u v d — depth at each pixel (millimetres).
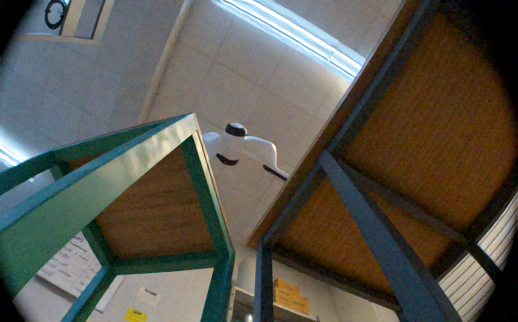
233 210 3044
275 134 2637
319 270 820
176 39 2284
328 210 768
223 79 2453
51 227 150
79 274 1825
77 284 1748
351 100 636
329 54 2222
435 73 590
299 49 2216
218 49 2345
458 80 590
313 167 704
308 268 801
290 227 802
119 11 2243
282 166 2773
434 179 704
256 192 2925
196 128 496
